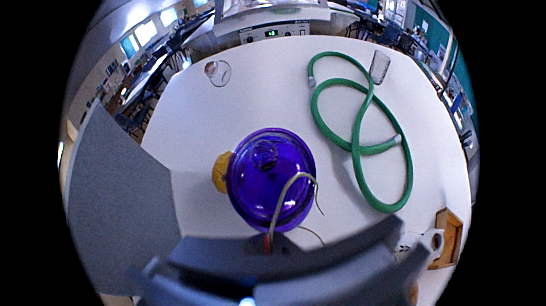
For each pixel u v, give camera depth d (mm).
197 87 462
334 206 219
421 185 177
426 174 180
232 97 387
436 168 170
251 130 319
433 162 182
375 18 1153
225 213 243
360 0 2942
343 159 254
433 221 118
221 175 206
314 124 301
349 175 238
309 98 340
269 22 623
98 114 77
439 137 200
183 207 257
